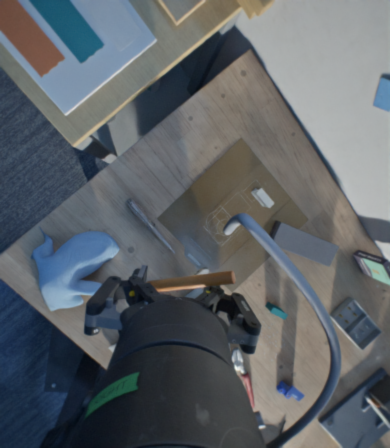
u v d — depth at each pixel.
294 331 0.606
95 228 0.493
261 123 0.508
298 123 0.527
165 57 0.415
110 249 0.492
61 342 1.378
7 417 1.417
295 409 0.648
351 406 0.660
